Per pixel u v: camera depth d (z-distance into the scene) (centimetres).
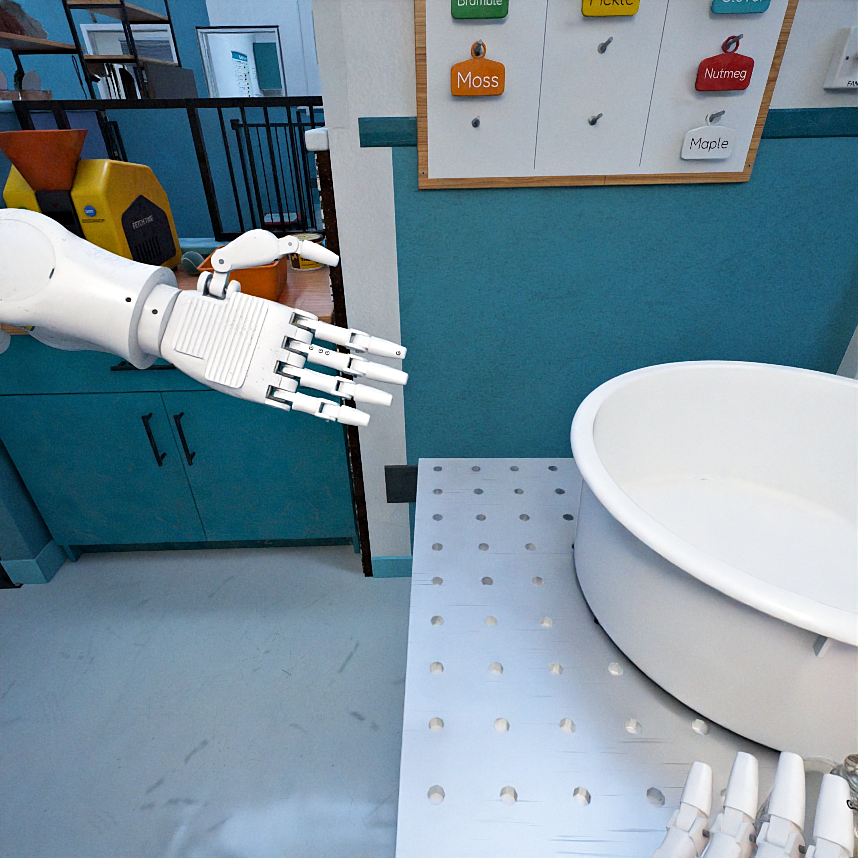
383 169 103.6
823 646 32.1
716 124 97.8
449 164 102.0
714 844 25.4
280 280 136.4
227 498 155.1
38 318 34.5
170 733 122.7
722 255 113.9
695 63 94.5
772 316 121.3
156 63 511.8
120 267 36.1
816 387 58.8
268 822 107.1
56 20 623.7
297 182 164.5
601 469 44.1
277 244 38.8
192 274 157.6
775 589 33.1
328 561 168.0
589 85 95.8
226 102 152.6
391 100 97.7
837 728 36.6
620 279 116.0
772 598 32.5
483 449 138.7
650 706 43.7
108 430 142.1
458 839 36.0
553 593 53.8
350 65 94.8
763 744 40.1
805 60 96.0
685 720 42.7
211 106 153.0
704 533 60.3
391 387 128.6
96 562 169.4
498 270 114.4
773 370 60.1
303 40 638.4
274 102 152.8
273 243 38.7
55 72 649.7
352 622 148.0
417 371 126.5
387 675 134.1
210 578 162.8
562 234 110.8
